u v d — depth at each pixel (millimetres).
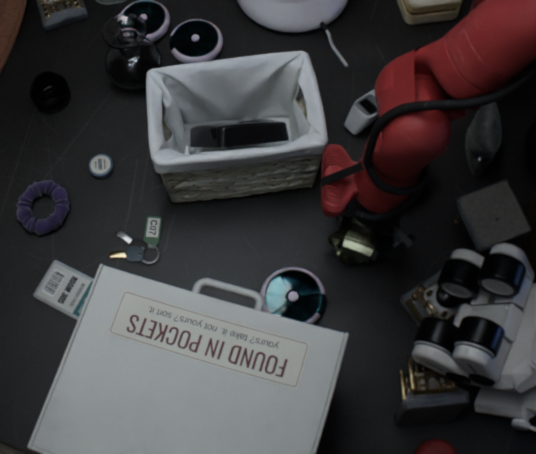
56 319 974
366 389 867
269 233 1006
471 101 600
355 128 1054
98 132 1132
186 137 1085
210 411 651
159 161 932
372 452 820
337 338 674
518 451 784
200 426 644
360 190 799
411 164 691
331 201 801
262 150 918
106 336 705
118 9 1265
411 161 677
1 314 986
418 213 991
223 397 657
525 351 714
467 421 820
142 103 1152
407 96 649
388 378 870
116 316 715
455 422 823
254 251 994
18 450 876
